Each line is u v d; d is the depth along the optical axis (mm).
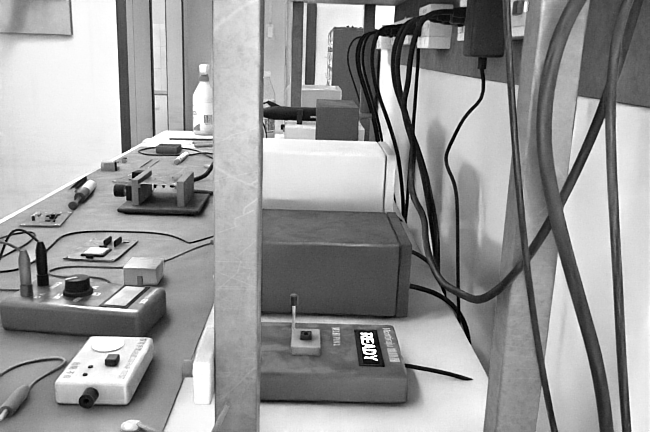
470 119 996
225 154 424
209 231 1067
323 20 3344
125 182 1407
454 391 591
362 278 726
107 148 3485
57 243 976
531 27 421
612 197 273
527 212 436
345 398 556
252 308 450
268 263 720
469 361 650
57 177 3519
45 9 3284
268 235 734
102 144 3479
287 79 5668
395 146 1216
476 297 473
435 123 1277
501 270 471
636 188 483
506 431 475
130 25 3402
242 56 410
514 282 448
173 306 756
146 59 4145
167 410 541
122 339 616
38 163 3499
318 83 3419
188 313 738
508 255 455
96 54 3369
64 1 3276
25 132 3459
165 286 818
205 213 1181
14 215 1131
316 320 736
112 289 713
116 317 657
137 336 660
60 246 962
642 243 472
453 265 1083
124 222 1103
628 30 357
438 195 1226
